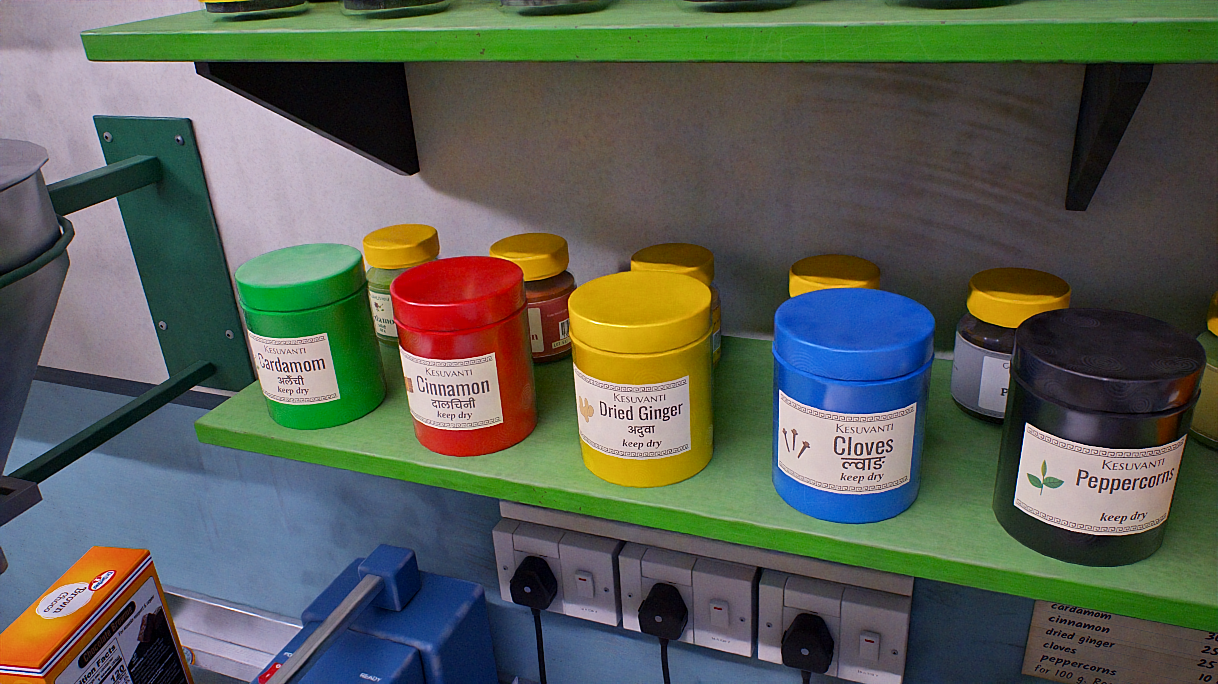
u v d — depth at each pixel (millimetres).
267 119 844
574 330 556
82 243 1005
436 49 484
